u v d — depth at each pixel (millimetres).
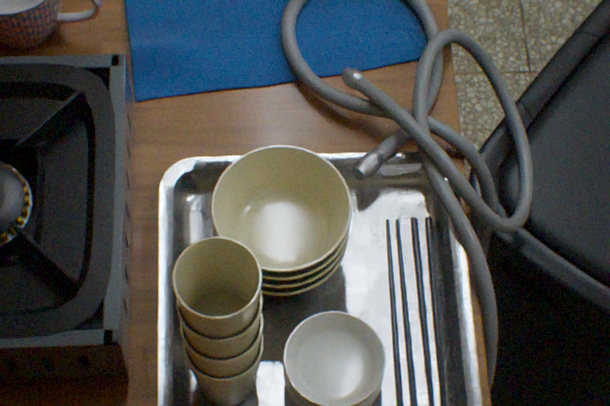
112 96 1158
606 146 1348
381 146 1194
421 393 1130
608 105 1370
